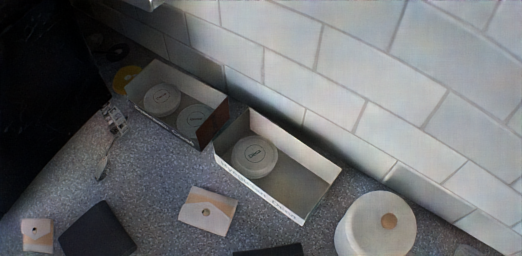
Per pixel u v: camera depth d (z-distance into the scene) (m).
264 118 0.459
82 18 0.703
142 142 0.493
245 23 0.391
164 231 0.410
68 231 0.376
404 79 0.304
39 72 0.355
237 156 0.465
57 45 0.364
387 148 0.397
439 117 0.306
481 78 0.240
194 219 0.414
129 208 0.426
